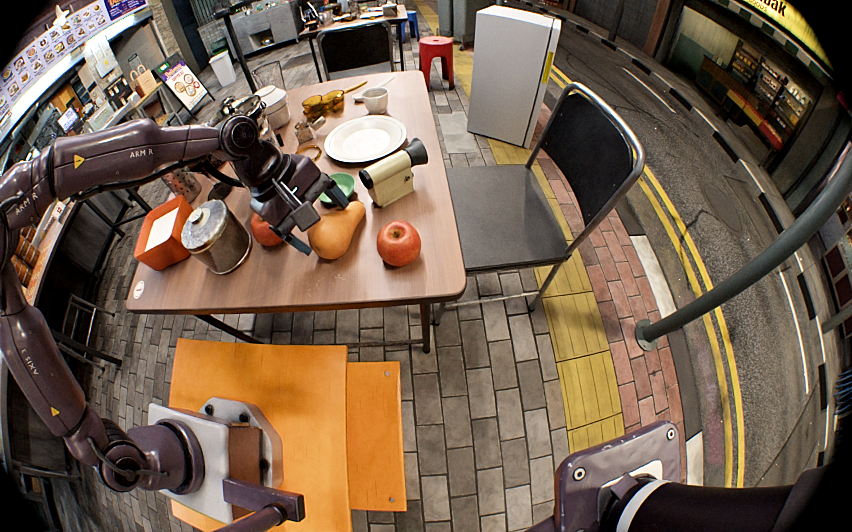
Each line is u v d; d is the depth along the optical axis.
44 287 0.461
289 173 0.285
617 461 0.063
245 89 2.634
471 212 0.804
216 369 0.498
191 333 1.116
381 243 0.363
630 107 2.154
